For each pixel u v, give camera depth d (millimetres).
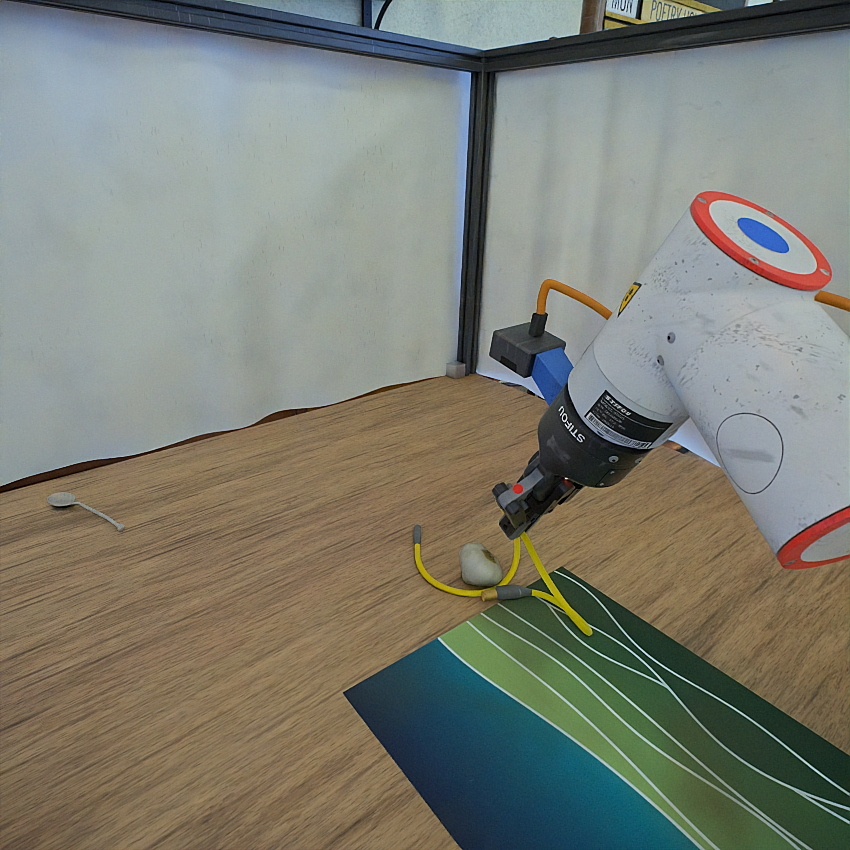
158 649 504
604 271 918
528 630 533
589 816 382
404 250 1021
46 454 773
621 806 388
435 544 652
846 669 502
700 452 868
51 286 707
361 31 797
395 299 1048
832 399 243
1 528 660
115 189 716
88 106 670
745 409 264
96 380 771
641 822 379
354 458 836
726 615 560
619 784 402
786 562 260
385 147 935
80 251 707
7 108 624
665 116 794
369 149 919
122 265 747
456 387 1111
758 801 394
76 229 697
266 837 367
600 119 870
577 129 890
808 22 610
